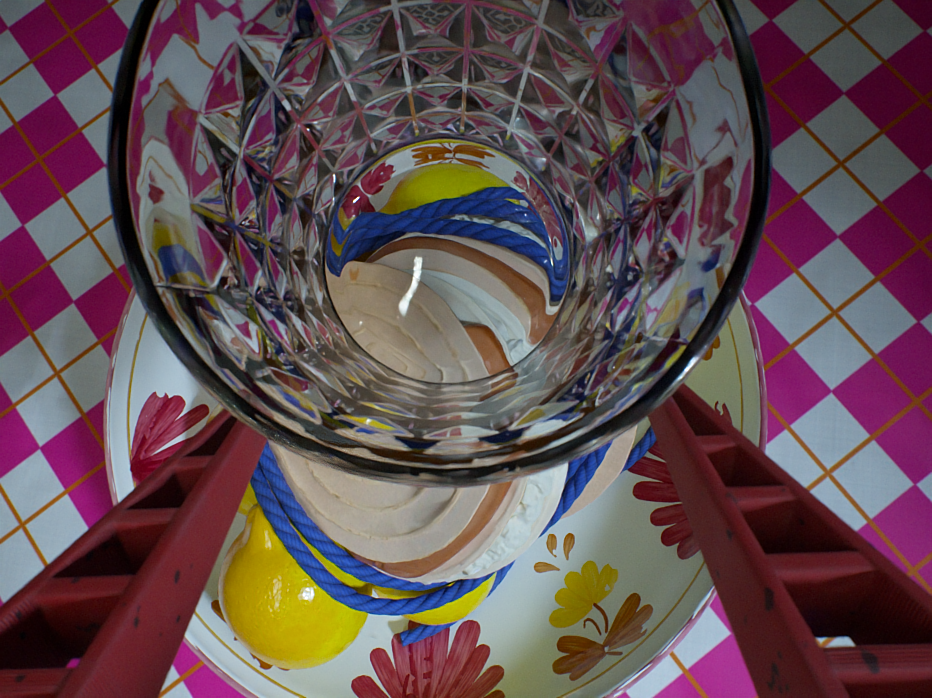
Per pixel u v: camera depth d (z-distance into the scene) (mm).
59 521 360
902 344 344
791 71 373
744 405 261
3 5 418
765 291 353
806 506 68
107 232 387
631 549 288
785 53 375
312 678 266
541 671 266
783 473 73
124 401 278
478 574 233
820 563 60
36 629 63
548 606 291
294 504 237
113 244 385
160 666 64
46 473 365
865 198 358
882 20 374
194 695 340
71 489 363
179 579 69
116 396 276
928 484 331
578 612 282
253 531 235
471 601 266
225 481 82
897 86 367
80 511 360
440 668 278
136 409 283
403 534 218
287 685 257
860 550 61
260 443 95
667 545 275
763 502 69
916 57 369
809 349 347
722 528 67
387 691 267
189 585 71
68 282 383
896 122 364
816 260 354
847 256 353
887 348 344
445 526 209
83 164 396
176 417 301
